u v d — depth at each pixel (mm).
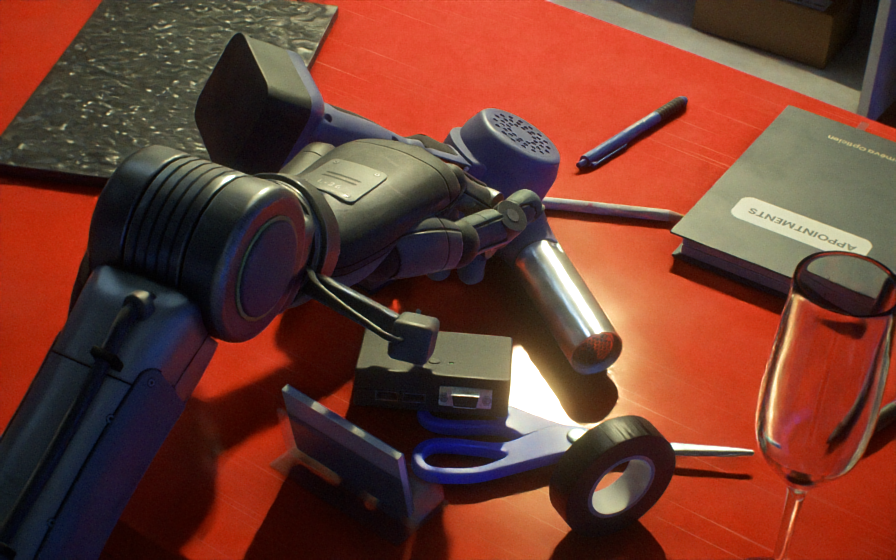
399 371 965
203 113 1016
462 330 1063
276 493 934
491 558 902
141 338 676
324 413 902
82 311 685
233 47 1003
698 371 1041
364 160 856
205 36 1339
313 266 774
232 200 693
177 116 1237
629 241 1152
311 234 758
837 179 1196
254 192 698
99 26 1347
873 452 986
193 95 1263
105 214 704
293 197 719
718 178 1224
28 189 1168
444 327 1064
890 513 944
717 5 2703
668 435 991
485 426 977
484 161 1075
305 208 775
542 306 1047
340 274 802
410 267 841
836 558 913
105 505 674
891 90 2589
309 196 777
